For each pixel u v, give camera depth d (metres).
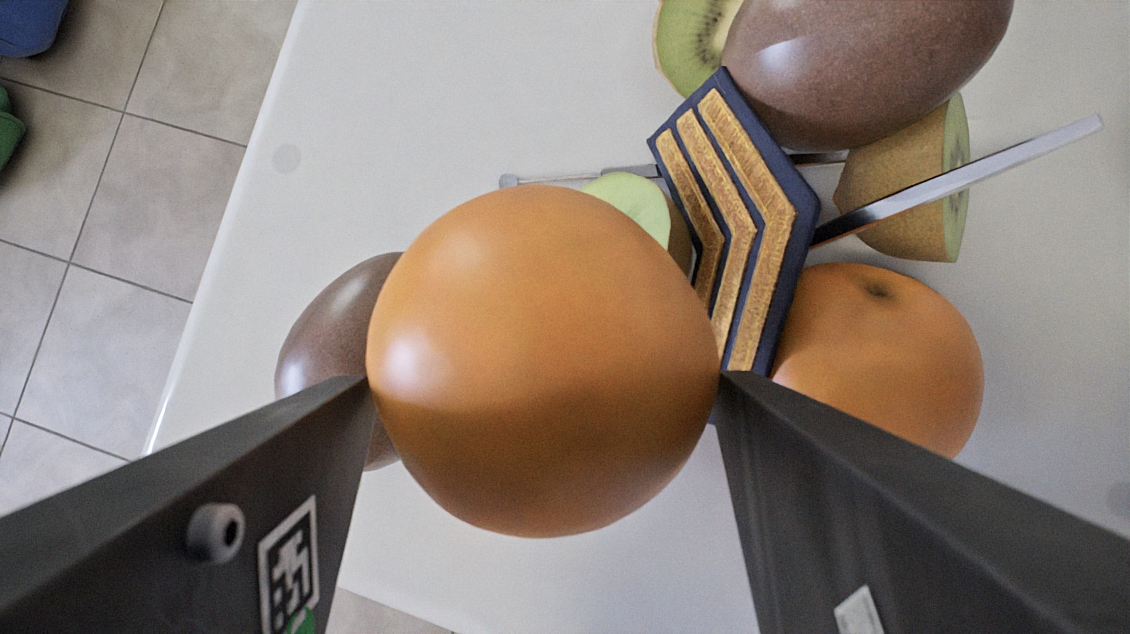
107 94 1.247
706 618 0.212
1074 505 0.202
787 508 0.084
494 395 0.089
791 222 0.150
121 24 1.259
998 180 0.215
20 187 1.249
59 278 1.218
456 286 0.093
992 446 0.207
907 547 0.055
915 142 0.169
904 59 0.145
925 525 0.052
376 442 0.183
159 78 1.236
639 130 0.232
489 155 0.238
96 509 0.056
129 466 0.068
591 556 0.219
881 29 0.143
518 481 0.093
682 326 0.100
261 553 0.075
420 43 0.247
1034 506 0.056
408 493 0.229
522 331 0.089
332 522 0.099
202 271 1.182
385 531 0.229
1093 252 0.209
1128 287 0.207
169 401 0.245
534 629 0.219
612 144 0.233
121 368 1.182
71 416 1.185
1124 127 0.212
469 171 0.239
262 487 0.076
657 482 0.103
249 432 0.080
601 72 0.236
